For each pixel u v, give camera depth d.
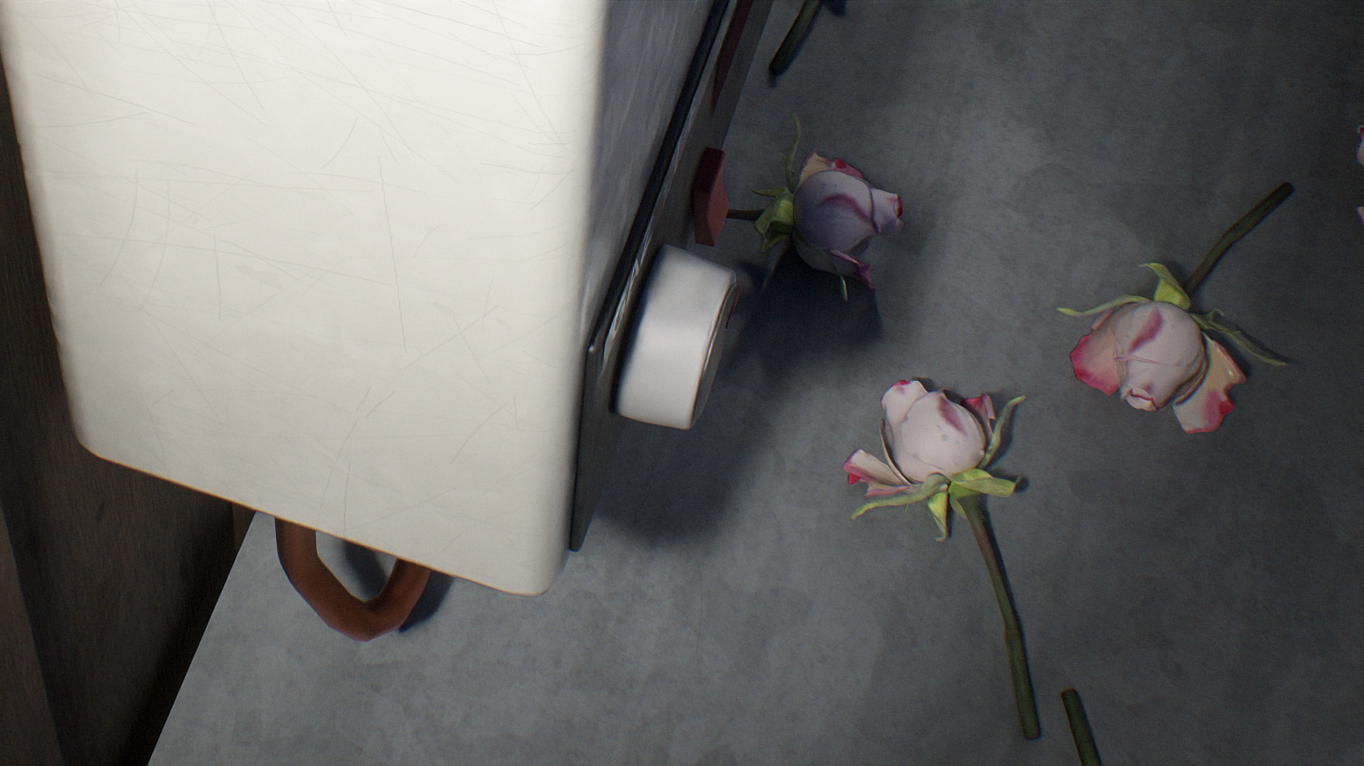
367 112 0.659
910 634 1.088
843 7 1.261
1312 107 1.228
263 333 0.755
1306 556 1.106
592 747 1.062
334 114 0.665
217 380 0.784
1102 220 1.196
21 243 0.795
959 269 1.182
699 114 0.813
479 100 0.640
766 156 1.216
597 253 0.704
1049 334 1.164
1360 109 1.228
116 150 0.711
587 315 0.718
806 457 1.132
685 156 0.807
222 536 1.125
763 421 1.141
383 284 0.715
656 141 0.759
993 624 1.090
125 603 1.009
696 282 0.788
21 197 0.784
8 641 0.854
